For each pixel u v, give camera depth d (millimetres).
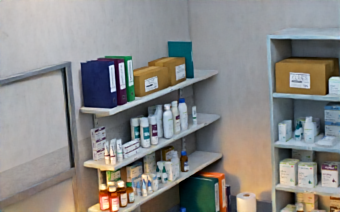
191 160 4161
